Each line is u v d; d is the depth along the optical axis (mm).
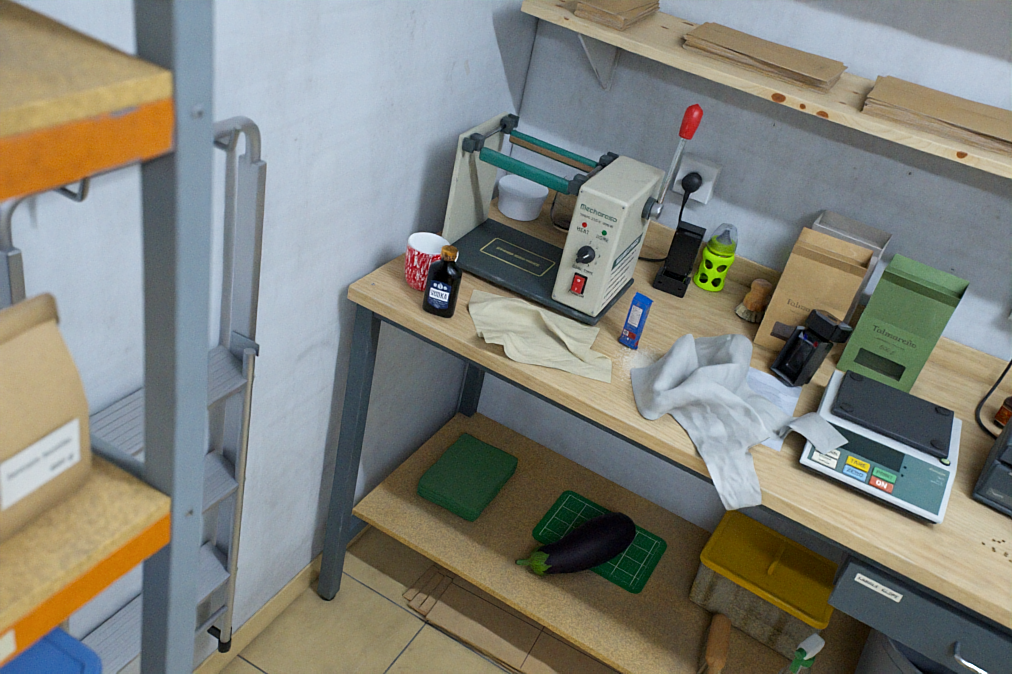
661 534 2480
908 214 1999
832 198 2055
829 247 1934
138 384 1492
